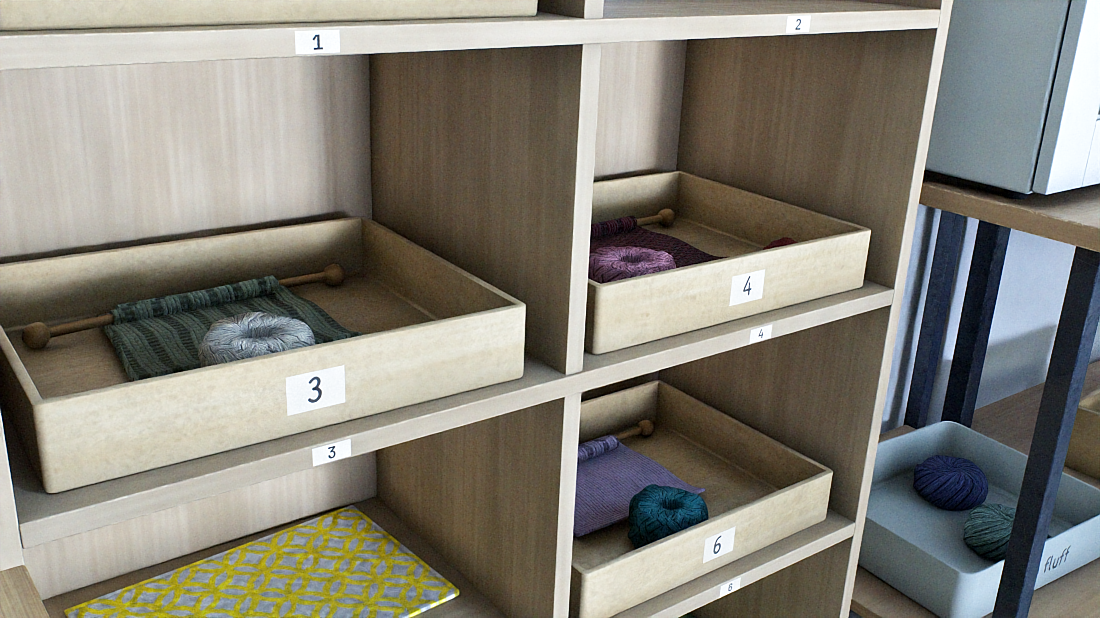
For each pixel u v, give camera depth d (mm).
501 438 990
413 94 1008
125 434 692
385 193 1091
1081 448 1766
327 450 761
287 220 1069
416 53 990
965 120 1121
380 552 1131
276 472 741
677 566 1088
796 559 1182
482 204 944
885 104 1101
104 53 590
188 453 722
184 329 892
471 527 1069
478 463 1034
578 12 788
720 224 1282
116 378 828
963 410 1886
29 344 867
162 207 989
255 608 1033
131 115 947
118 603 1031
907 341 1854
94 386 813
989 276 1797
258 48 641
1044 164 1062
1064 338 1082
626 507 1215
